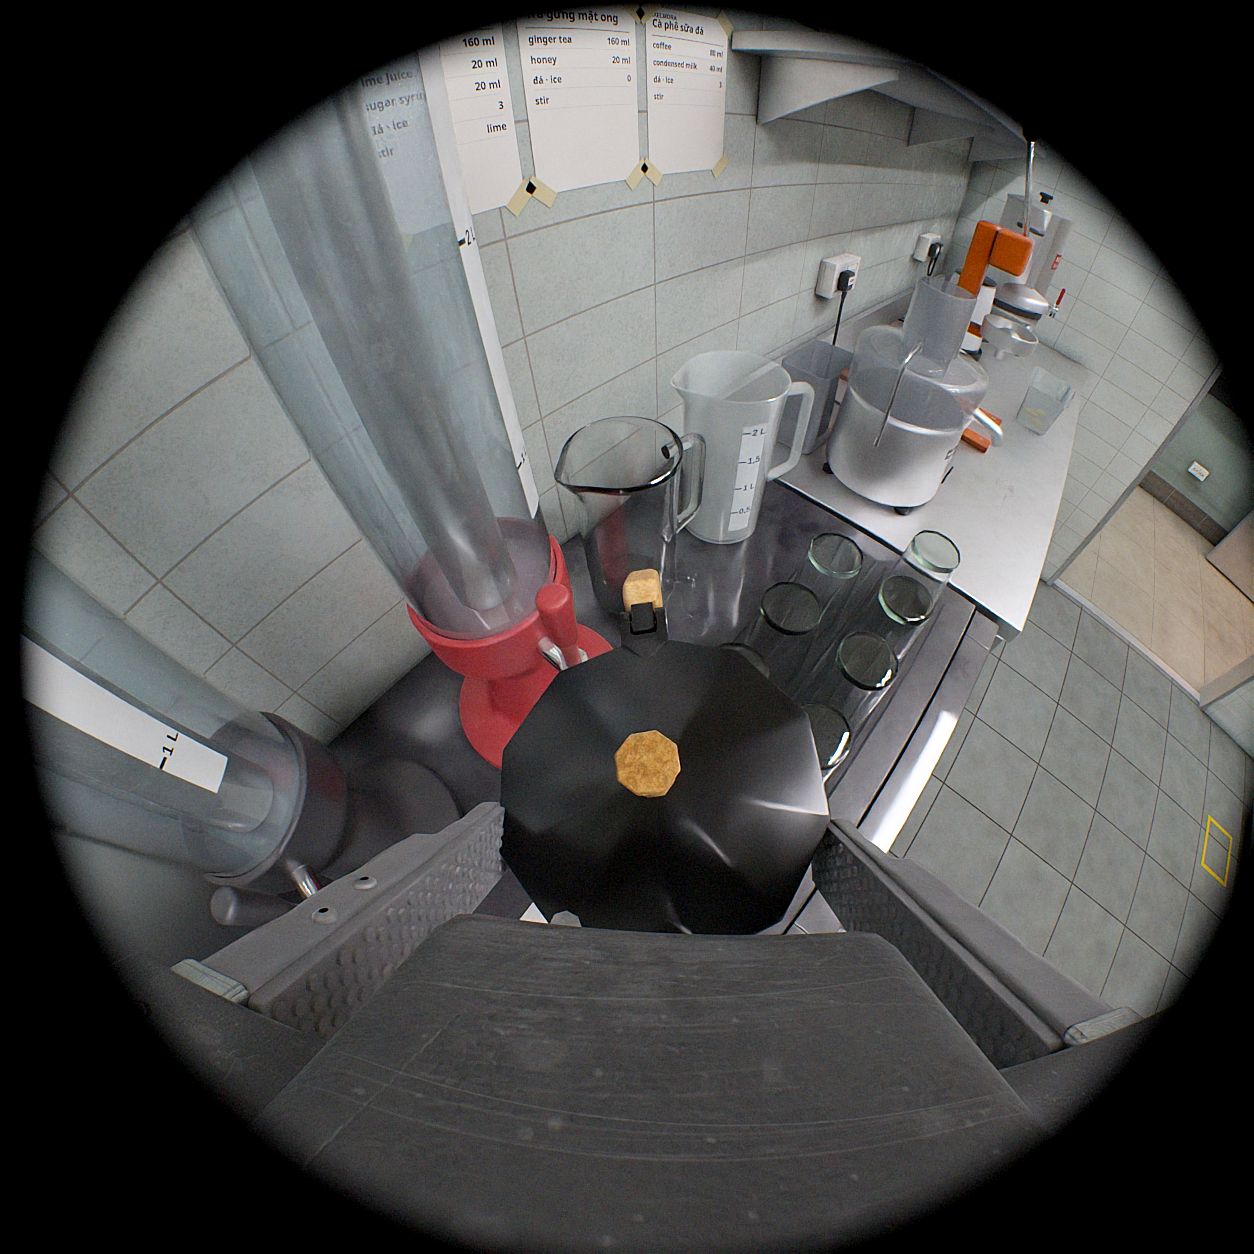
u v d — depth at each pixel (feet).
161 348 0.621
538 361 1.480
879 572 2.058
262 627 1.217
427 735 1.708
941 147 2.425
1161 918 3.329
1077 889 3.683
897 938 0.292
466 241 0.509
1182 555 6.245
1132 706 4.728
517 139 0.891
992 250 1.869
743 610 1.986
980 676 5.048
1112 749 4.453
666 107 1.075
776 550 2.160
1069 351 3.743
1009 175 2.898
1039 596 5.672
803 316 2.606
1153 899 3.461
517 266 1.183
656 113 1.073
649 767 0.412
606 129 1.022
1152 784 4.161
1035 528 2.279
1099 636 5.311
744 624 1.949
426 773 1.582
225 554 1.010
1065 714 4.737
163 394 0.679
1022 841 4.025
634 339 1.745
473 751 1.676
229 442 0.871
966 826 4.165
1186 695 4.750
